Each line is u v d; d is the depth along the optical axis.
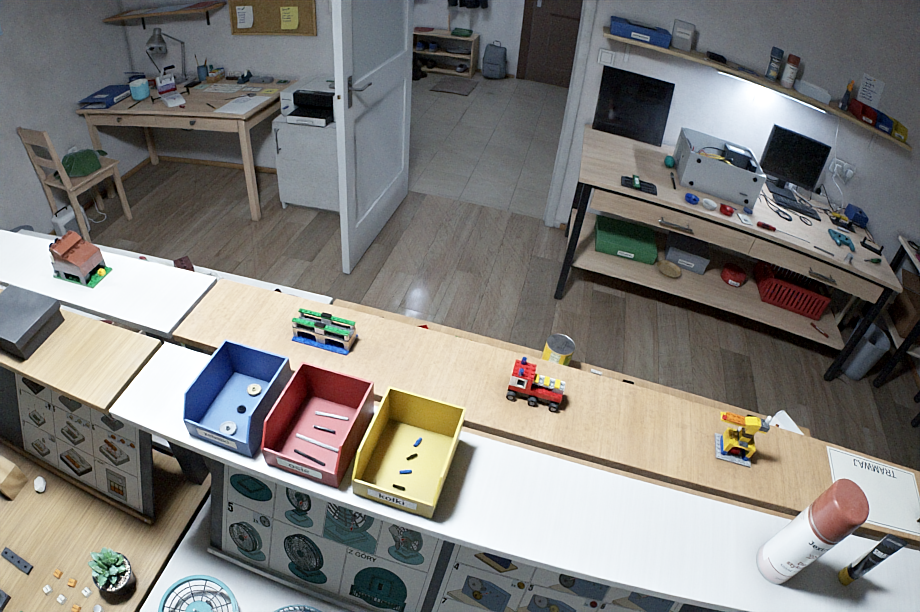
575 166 2.882
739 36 1.952
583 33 2.305
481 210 3.338
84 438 1.094
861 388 2.273
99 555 0.933
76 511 1.109
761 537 0.596
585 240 2.744
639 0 2.064
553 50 5.024
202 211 3.370
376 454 0.710
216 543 1.046
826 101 1.818
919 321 1.905
